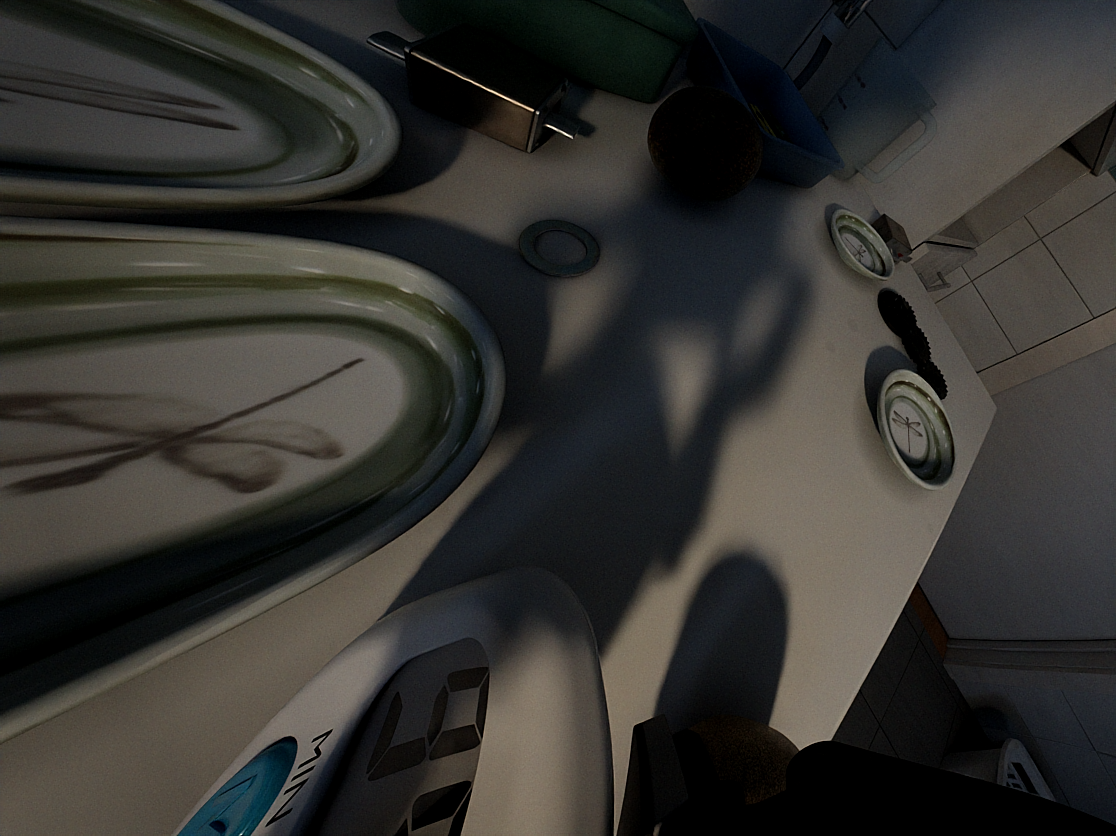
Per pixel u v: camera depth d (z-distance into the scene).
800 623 0.133
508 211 0.134
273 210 0.082
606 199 0.176
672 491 0.128
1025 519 0.935
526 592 0.053
